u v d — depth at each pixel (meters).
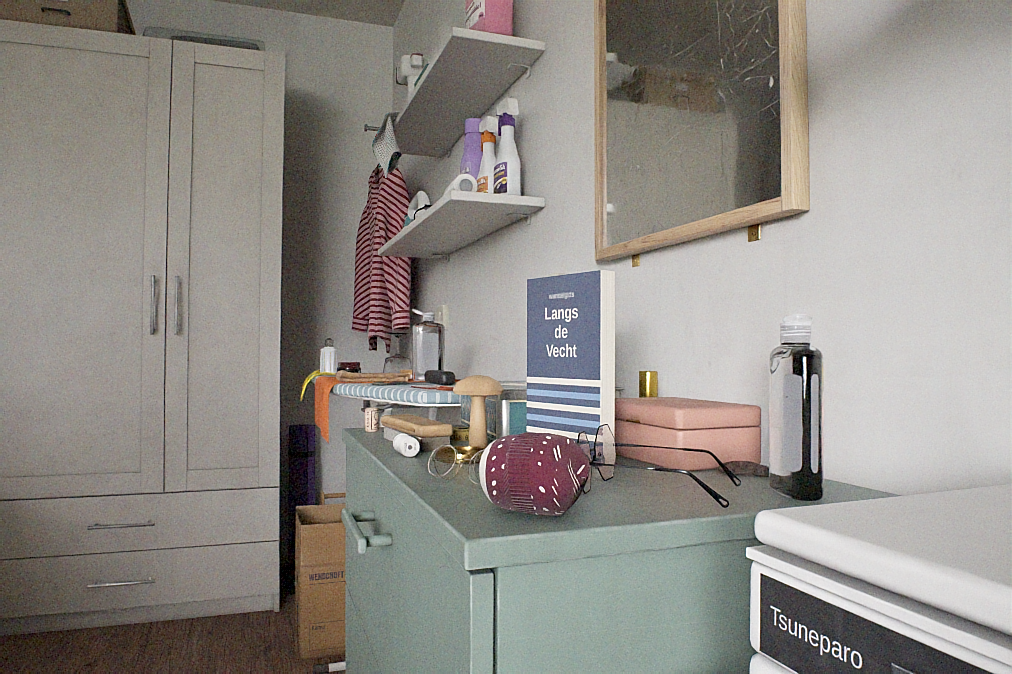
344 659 2.083
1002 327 0.567
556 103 1.443
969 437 0.593
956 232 0.607
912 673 0.239
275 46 3.059
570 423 0.836
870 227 0.696
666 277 1.049
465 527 0.525
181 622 2.345
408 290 2.429
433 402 1.266
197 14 2.951
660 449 0.799
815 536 0.289
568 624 0.518
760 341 0.850
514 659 0.503
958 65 0.604
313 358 3.093
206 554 2.366
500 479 0.556
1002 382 0.567
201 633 2.256
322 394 1.638
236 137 2.431
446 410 2.247
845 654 0.269
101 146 2.285
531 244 1.567
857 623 0.264
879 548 0.262
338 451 3.123
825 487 0.679
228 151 2.422
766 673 0.312
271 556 2.438
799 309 0.789
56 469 2.223
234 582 2.395
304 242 3.089
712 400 0.939
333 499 3.111
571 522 0.541
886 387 0.676
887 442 0.674
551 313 0.867
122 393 2.295
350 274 3.155
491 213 1.561
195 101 2.387
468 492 0.655
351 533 0.803
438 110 1.875
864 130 0.703
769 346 0.835
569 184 1.379
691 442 0.773
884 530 0.285
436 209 1.528
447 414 2.235
